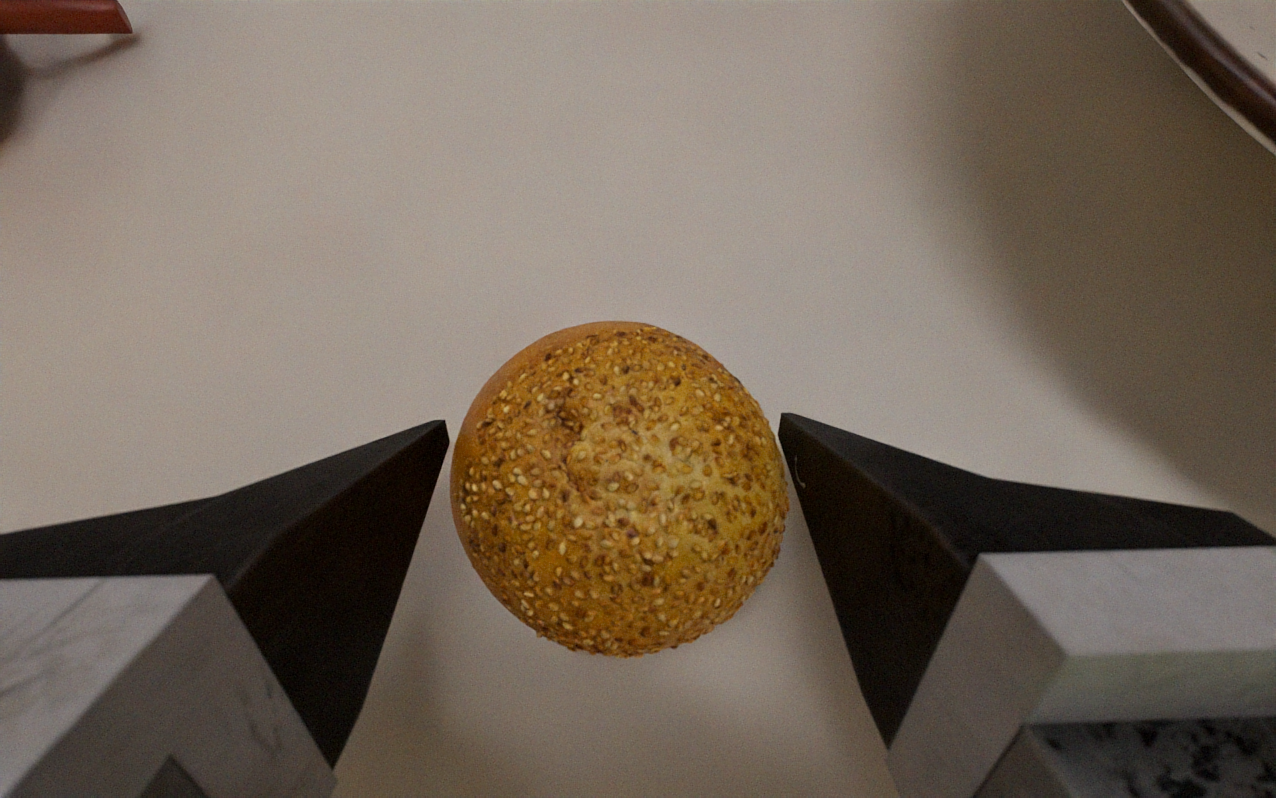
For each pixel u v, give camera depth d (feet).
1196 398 0.387
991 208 0.446
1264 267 0.413
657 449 0.286
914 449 0.392
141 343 0.470
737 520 0.287
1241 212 0.428
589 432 0.293
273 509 0.205
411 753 0.357
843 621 0.261
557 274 0.459
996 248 0.435
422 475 0.313
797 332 0.426
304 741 0.196
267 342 0.461
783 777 0.337
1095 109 0.467
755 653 0.360
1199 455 0.376
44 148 0.550
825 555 0.284
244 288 0.479
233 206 0.508
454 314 0.455
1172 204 0.435
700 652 0.362
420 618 0.383
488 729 0.358
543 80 0.526
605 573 0.277
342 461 0.265
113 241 0.507
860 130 0.480
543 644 0.371
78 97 0.568
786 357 0.421
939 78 0.490
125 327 0.477
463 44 0.549
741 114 0.495
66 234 0.514
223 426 0.440
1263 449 0.374
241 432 0.437
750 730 0.346
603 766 0.347
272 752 0.179
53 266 0.503
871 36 0.511
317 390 0.443
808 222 0.455
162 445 0.439
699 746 0.346
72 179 0.534
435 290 0.464
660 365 0.311
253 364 0.455
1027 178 0.452
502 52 0.541
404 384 0.439
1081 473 0.378
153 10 0.601
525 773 0.349
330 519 0.215
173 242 0.501
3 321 0.489
